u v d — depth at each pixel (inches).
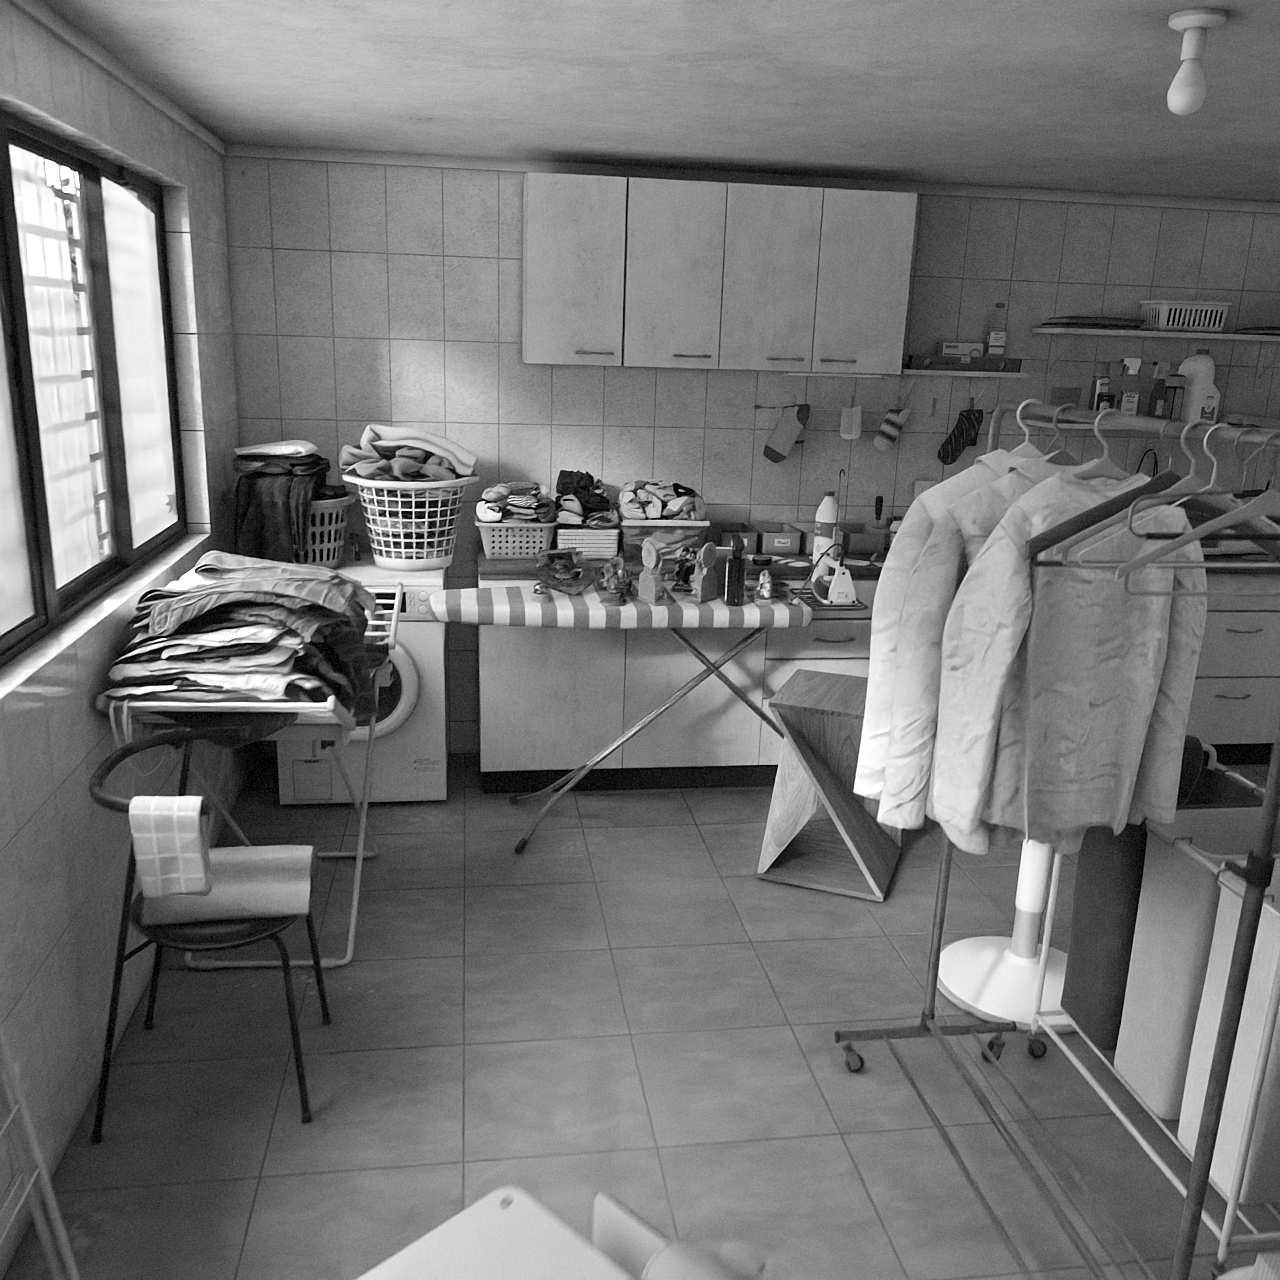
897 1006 117.92
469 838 153.81
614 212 154.55
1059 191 174.25
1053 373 182.37
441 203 162.34
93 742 101.16
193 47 102.43
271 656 104.38
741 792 172.62
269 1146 94.78
